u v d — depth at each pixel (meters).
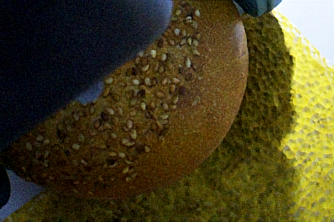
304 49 0.138
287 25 0.140
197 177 0.130
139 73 0.101
